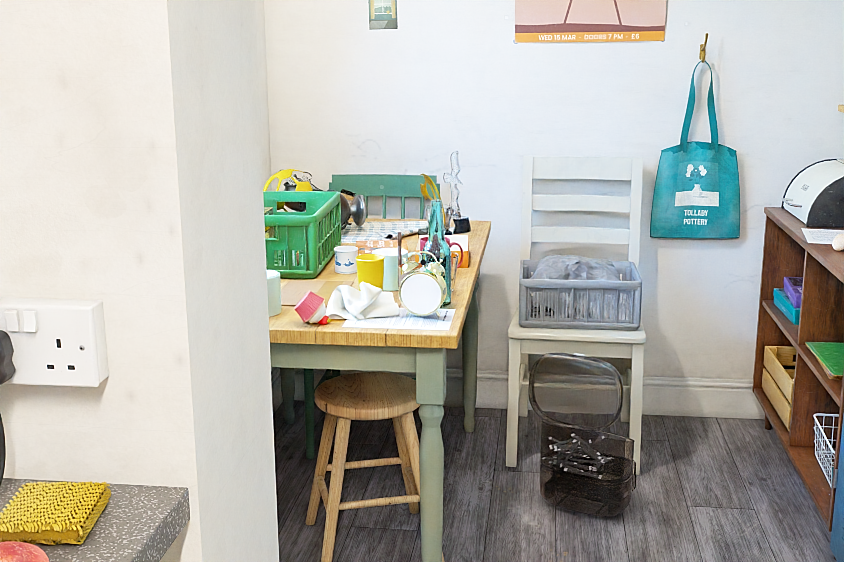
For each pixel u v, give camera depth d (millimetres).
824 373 2777
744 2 3336
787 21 3333
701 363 3646
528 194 3495
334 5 3505
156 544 1000
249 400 1272
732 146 3451
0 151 1023
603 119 3483
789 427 3192
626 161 3435
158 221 1020
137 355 1058
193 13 1038
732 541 2795
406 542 2801
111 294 1045
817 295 2981
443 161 3588
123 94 993
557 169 3486
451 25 3471
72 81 996
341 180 3567
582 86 3465
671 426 3594
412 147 3590
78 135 1009
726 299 3579
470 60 3492
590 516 2942
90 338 1023
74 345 1027
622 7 3381
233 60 1174
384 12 3487
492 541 2803
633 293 3144
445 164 3589
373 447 3431
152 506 1045
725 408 3656
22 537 962
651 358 3665
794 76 3371
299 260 2662
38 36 989
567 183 3551
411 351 2274
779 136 3424
